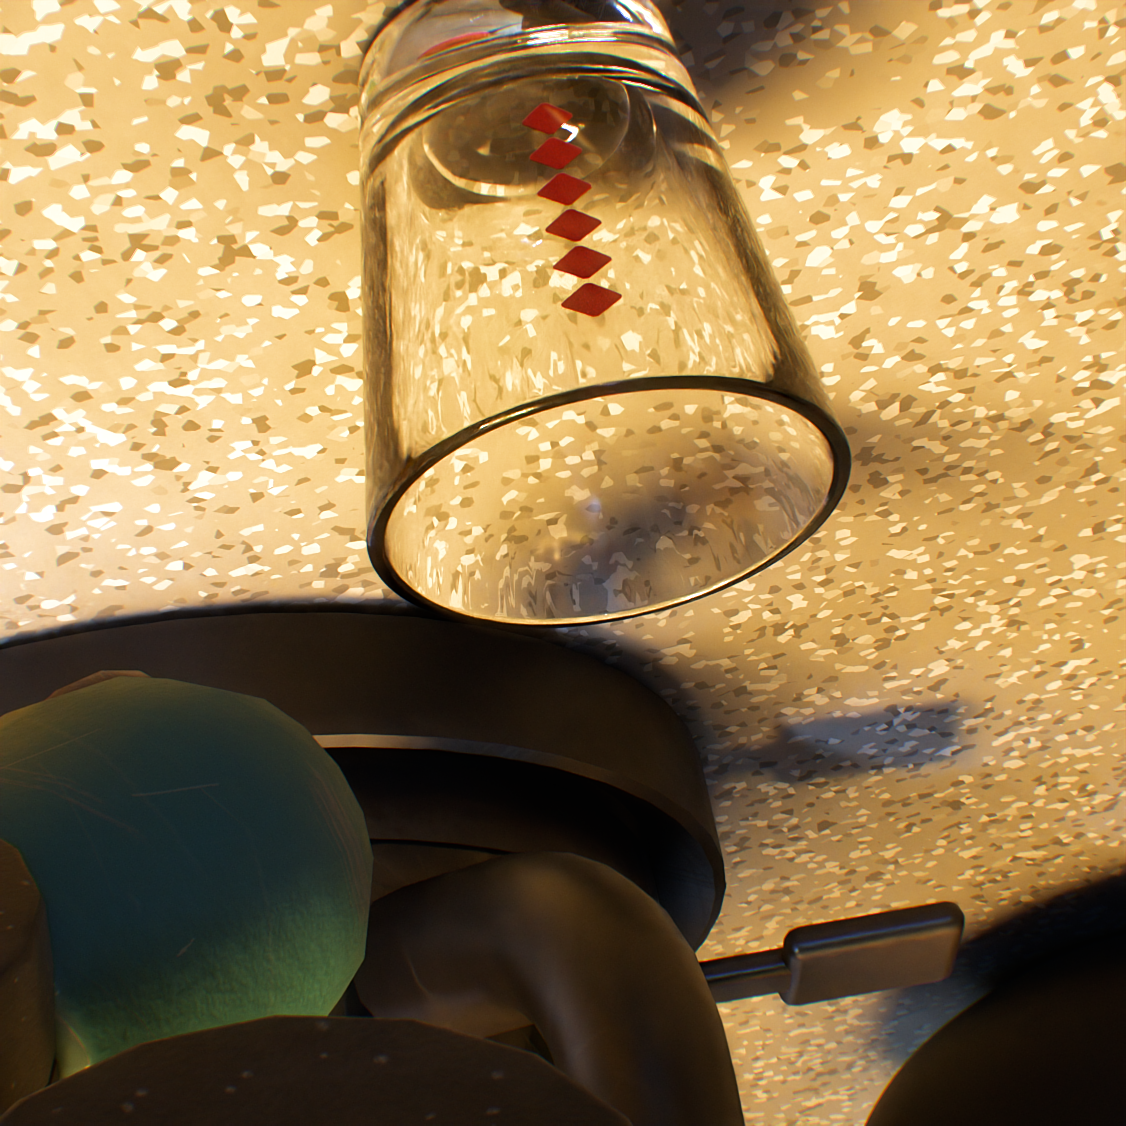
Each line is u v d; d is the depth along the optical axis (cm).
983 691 53.4
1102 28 37.3
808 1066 69.3
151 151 36.1
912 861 59.7
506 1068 12.1
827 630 50.2
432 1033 12.3
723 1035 40.0
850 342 42.6
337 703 45.5
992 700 53.8
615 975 39.8
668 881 53.5
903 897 61.2
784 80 37.1
